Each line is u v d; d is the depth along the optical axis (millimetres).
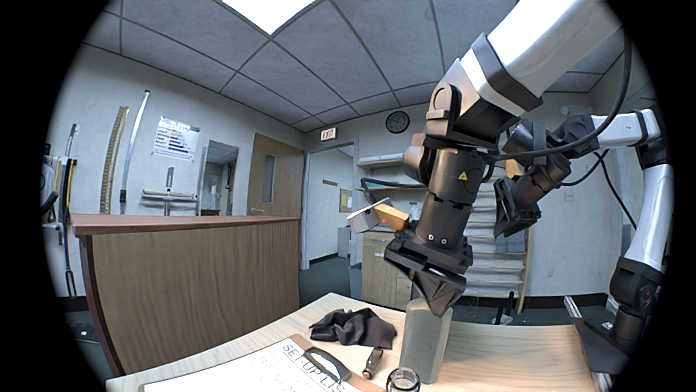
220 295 619
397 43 1144
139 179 980
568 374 99
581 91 947
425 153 209
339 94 1914
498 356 207
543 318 969
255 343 261
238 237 780
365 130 2379
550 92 1184
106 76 520
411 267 181
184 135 1353
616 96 542
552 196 1209
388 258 201
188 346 392
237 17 780
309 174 2926
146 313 282
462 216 166
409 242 189
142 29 501
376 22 958
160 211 1166
